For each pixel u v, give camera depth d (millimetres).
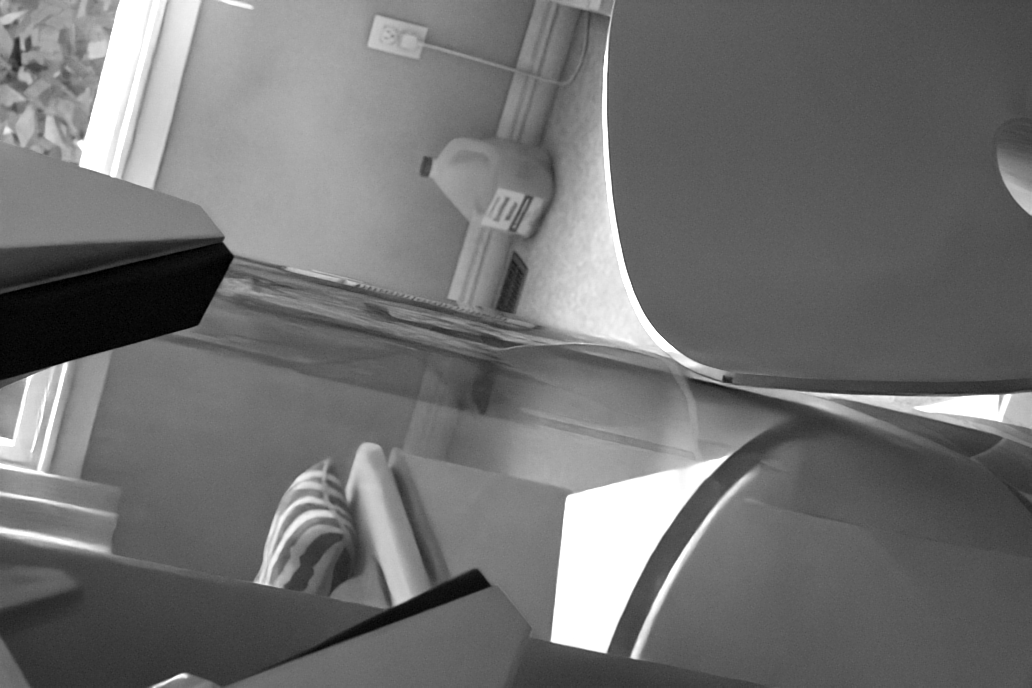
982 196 266
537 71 3372
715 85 279
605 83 278
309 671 96
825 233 263
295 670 96
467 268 3458
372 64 3350
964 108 278
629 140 273
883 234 264
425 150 3402
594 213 2971
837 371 216
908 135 278
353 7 3320
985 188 267
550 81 3344
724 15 286
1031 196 742
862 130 278
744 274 254
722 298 246
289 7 3308
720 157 273
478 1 3341
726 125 276
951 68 284
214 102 3338
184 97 3330
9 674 70
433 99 3379
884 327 240
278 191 3392
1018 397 365
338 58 3341
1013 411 366
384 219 3427
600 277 2862
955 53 286
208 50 3312
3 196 119
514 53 3373
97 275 122
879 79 283
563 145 3246
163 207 130
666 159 271
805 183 271
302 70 3340
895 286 252
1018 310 237
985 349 228
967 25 289
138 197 129
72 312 121
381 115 3376
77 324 123
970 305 243
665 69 280
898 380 210
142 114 3315
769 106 278
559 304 3042
